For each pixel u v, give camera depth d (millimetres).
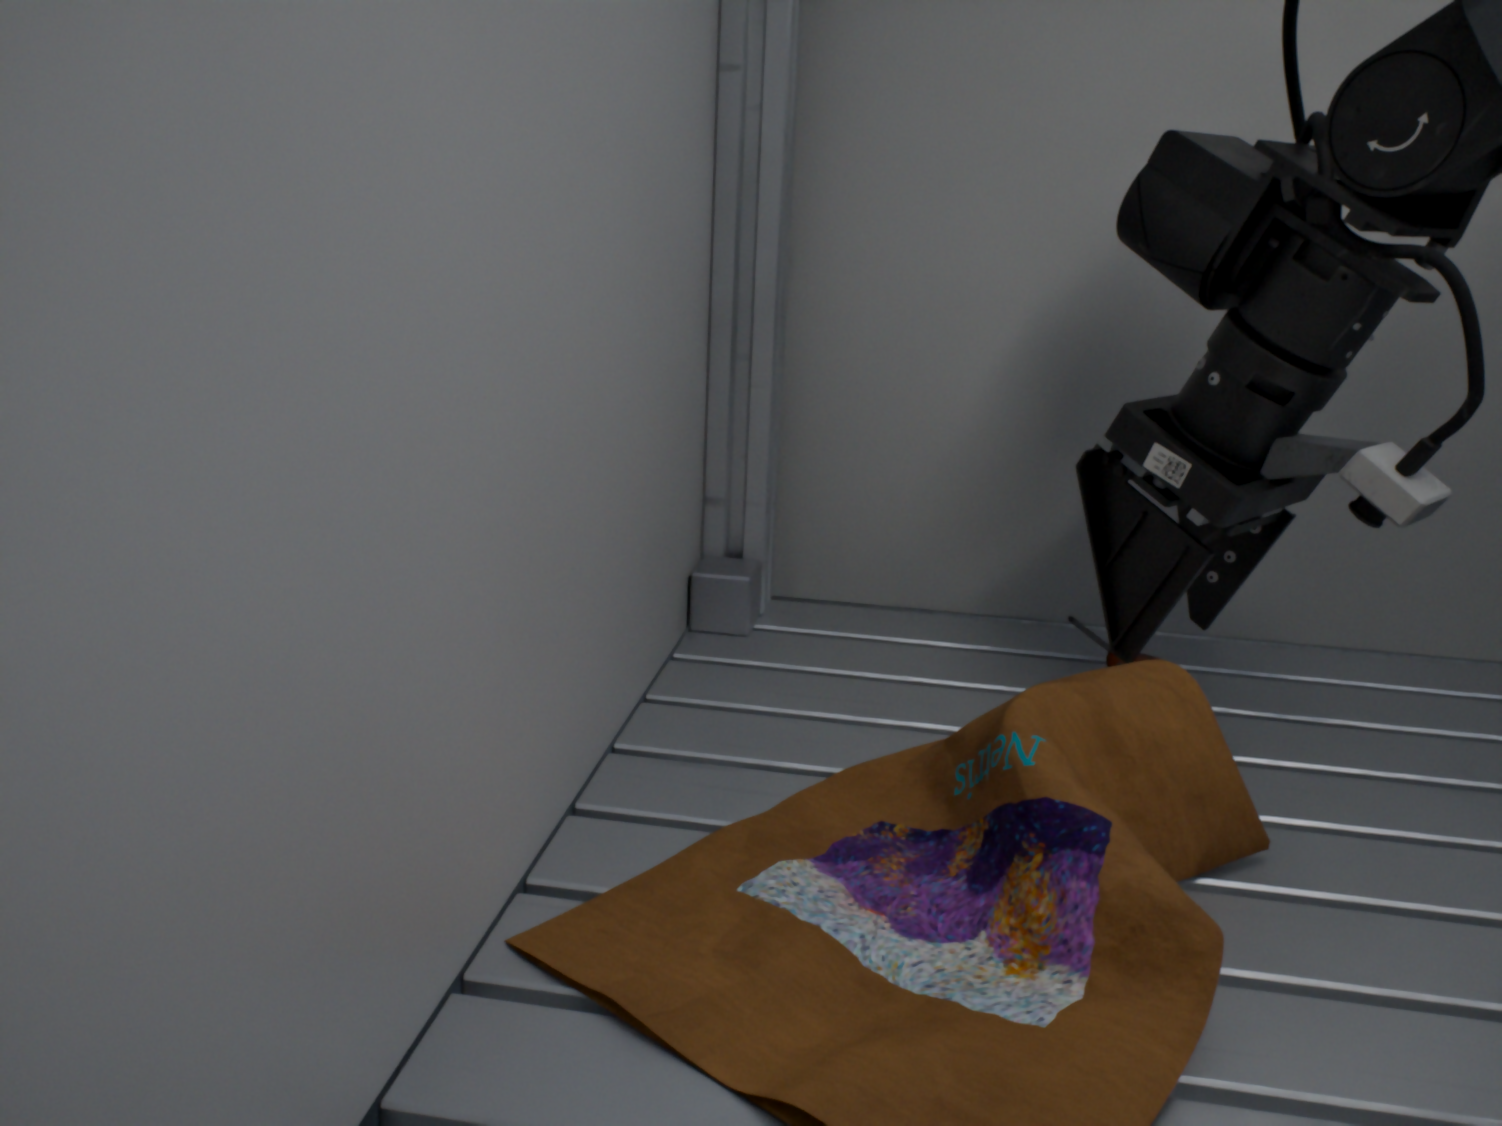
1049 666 709
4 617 196
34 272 196
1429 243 557
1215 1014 408
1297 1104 373
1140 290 721
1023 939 423
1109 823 431
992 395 751
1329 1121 362
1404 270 549
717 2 676
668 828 512
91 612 217
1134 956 401
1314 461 570
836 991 408
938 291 740
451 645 381
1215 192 570
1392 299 544
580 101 458
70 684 213
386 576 331
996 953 428
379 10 300
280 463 274
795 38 702
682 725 610
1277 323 557
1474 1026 408
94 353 212
